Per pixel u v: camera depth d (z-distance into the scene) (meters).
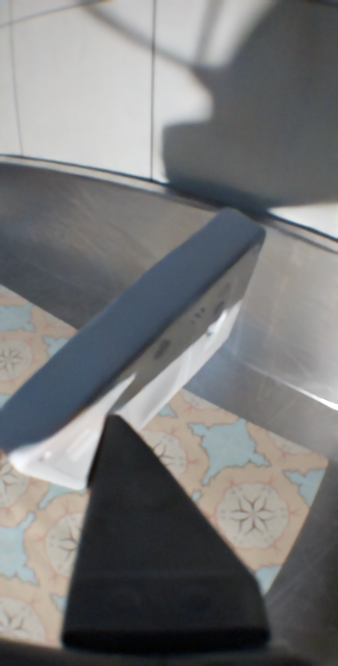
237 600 0.051
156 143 0.300
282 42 0.189
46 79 0.306
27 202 0.405
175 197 0.298
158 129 0.290
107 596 0.051
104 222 0.358
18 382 0.342
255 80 0.220
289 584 0.221
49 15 0.248
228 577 0.056
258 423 0.323
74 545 0.239
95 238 0.380
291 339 0.320
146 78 0.260
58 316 0.411
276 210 0.283
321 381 0.328
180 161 0.301
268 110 0.231
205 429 0.316
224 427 0.318
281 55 0.196
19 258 0.489
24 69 0.309
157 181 0.327
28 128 0.365
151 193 0.306
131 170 0.334
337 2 0.146
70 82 0.297
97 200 0.344
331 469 0.289
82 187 0.343
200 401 0.337
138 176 0.334
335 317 0.280
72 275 0.443
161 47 0.234
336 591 0.213
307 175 0.249
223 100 0.243
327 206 0.255
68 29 0.254
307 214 0.269
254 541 0.246
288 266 0.278
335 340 0.293
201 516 0.075
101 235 0.372
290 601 0.211
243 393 0.346
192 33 0.214
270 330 0.327
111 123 0.309
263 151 0.256
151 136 0.298
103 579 0.055
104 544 0.064
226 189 0.295
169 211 0.307
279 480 0.283
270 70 0.208
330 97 0.200
